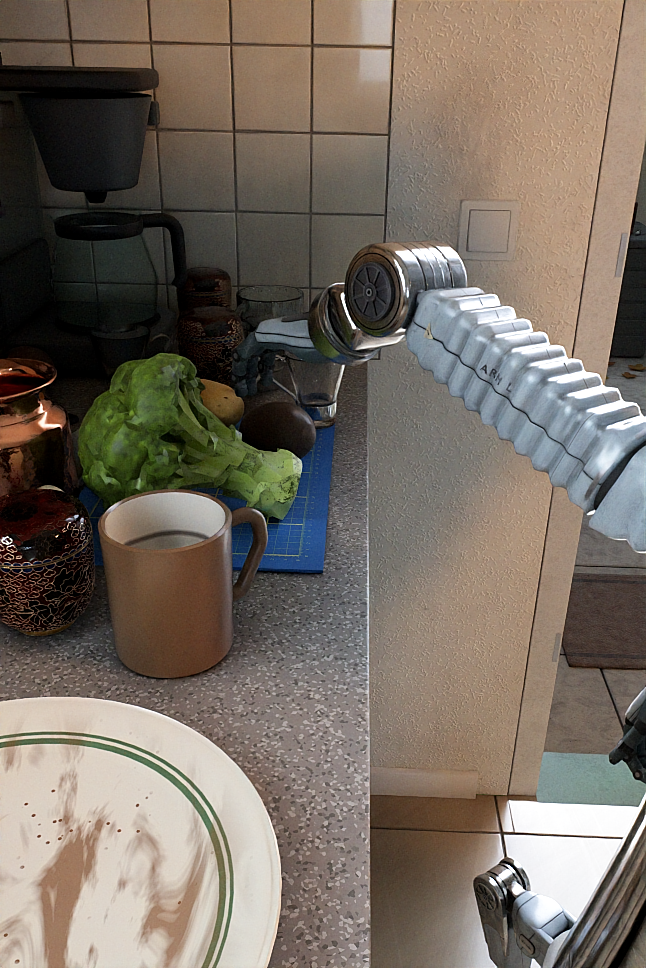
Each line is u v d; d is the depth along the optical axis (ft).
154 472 2.094
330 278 4.051
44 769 1.533
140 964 1.219
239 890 1.283
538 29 3.561
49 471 2.300
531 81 3.648
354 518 2.440
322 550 2.259
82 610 1.935
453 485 4.504
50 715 1.600
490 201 3.843
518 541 4.637
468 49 3.604
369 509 4.586
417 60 3.630
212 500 1.853
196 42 3.635
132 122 3.192
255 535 1.936
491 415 1.878
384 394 4.296
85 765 1.536
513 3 3.524
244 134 3.786
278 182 3.870
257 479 2.268
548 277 4.009
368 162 3.817
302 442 2.616
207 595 1.745
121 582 1.714
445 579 4.761
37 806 1.470
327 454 2.797
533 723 5.188
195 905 1.291
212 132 3.791
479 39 3.586
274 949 1.268
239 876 1.305
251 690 1.779
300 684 1.798
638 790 5.486
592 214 3.895
